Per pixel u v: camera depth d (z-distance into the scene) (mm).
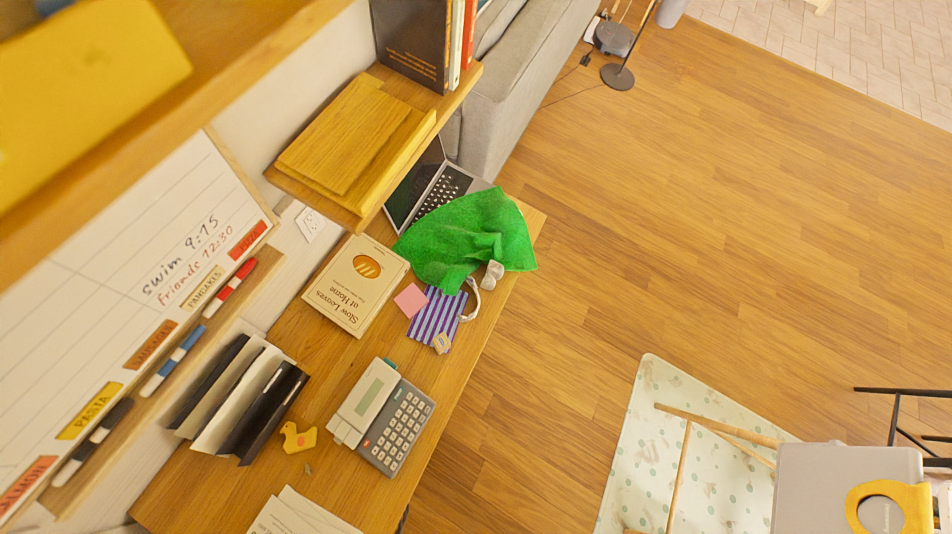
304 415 898
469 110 1543
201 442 778
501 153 1914
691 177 2400
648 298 1986
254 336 871
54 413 530
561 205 2184
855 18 3524
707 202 2324
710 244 2187
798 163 2573
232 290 719
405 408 897
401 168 738
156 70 279
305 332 981
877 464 898
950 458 1388
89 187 258
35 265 249
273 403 897
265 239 773
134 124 277
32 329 455
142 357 619
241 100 592
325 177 685
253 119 630
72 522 664
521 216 1148
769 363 1906
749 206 2350
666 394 1774
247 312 856
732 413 1772
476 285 1095
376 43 845
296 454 861
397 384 926
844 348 1993
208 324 696
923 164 2722
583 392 1735
